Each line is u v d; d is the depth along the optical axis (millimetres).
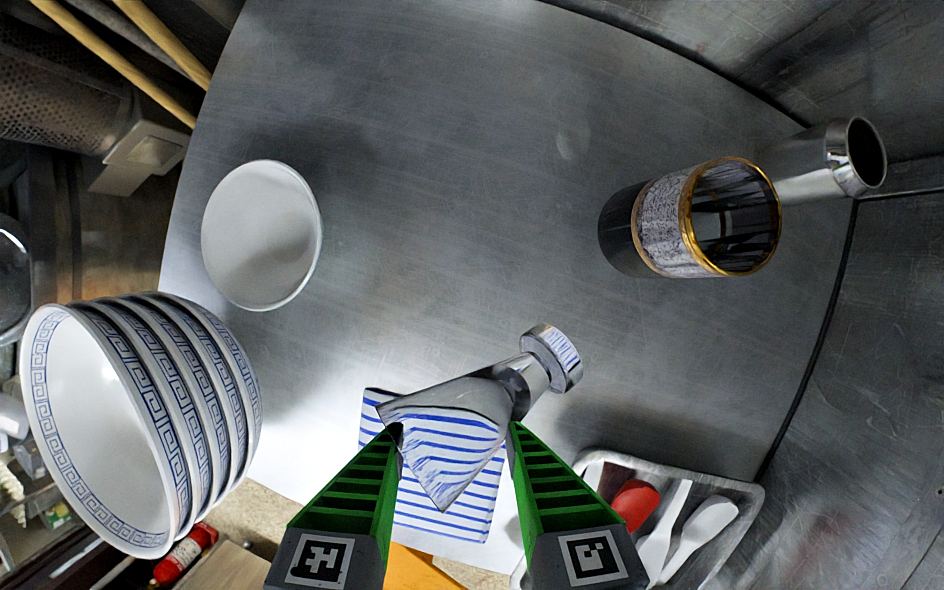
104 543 906
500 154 297
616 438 320
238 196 273
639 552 325
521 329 313
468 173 300
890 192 225
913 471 147
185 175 316
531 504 112
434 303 315
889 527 148
